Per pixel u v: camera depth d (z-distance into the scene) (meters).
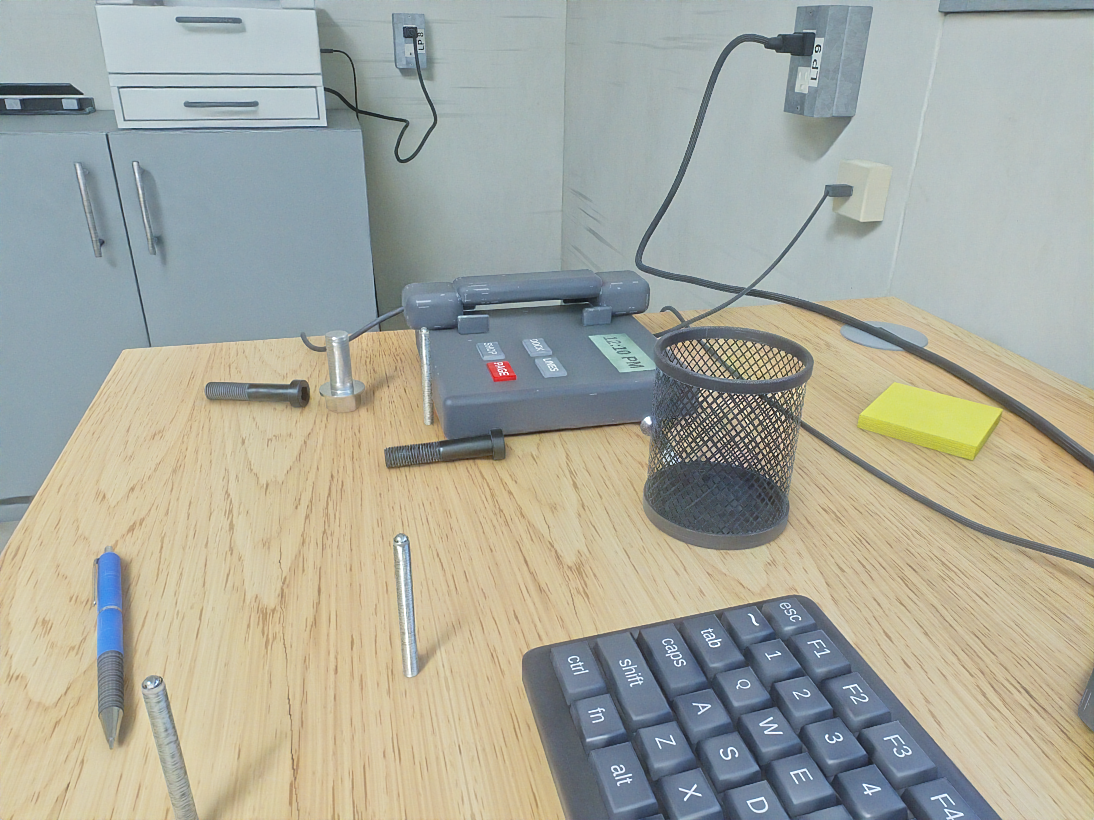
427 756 0.306
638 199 1.634
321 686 0.337
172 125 1.498
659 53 1.465
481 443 0.507
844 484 0.495
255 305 1.643
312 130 1.545
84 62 1.777
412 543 0.432
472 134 2.045
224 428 0.551
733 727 0.300
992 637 0.371
